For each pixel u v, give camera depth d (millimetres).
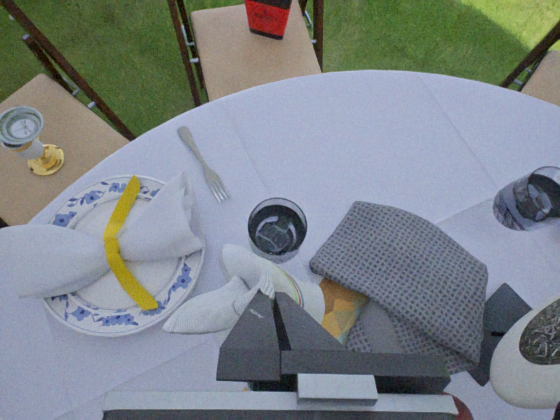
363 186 623
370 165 636
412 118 671
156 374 515
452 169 644
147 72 1553
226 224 588
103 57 1562
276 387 108
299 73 1042
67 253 512
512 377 411
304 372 103
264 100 663
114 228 547
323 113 663
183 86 1544
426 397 106
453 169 644
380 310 526
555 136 678
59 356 515
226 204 598
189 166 615
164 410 96
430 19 1740
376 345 517
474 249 601
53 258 503
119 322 515
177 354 524
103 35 1596
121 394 99
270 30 1043
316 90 677
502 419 525
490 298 574
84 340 523
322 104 669
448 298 524
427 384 109
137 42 1597
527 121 684
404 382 108
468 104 688
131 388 508
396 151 648
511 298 576
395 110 674
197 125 639
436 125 670
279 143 639
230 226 587
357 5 1739
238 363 108
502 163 654
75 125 948
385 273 545
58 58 912
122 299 536
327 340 124
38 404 496
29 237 507
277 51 1060
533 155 663
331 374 103
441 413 102
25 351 514
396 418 100
